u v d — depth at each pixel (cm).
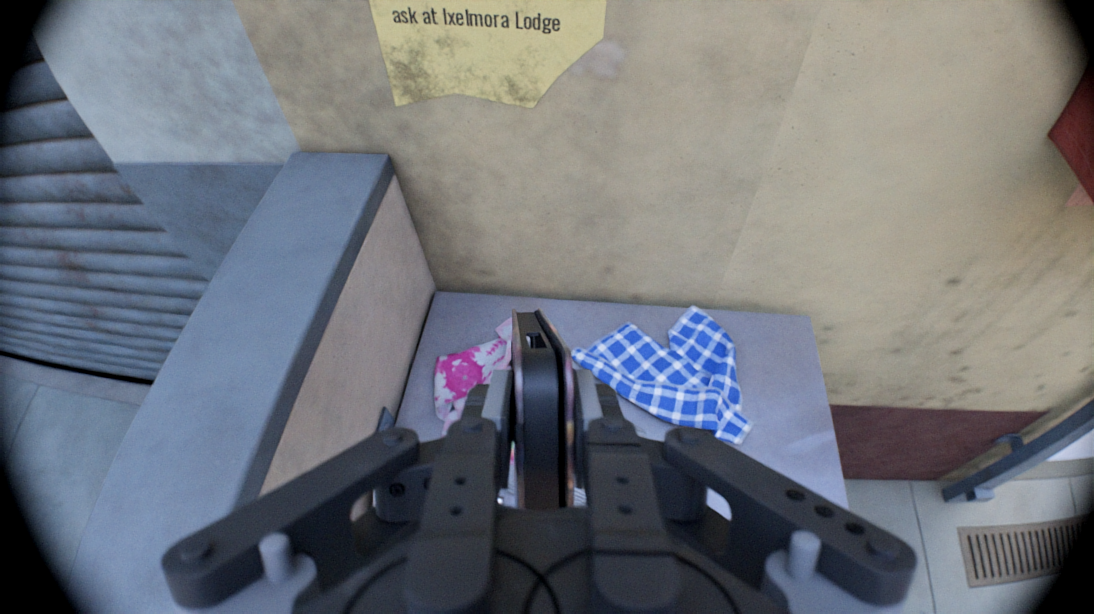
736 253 63.7
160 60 48.2
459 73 47.4
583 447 13.4
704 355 66.2
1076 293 62.0
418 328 69.5
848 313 71.3
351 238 48.7
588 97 48.3
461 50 45.5
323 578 9.5
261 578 8.2
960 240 57.3
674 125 49.8
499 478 13.0
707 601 7.3
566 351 14.7
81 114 54.5
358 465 10.7
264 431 36.6
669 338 67.0
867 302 68.8
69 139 70.8
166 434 36.1
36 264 101.6
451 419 61.5
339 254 47.0
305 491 9.7
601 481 9.5
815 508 9.2
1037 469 126.0
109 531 31.4
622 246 64.9
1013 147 46.1
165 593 29.1
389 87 49.4
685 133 50.4
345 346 49.1
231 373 39.3
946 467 118.6
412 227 64.8
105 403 147.1
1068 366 77.0
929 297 66.5
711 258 65.0
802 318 69.4
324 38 45.6
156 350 130.7
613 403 15.0
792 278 66.5
